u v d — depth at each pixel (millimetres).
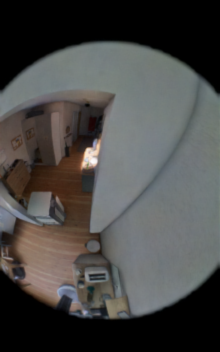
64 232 1420
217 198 58
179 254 107
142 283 151
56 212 1054
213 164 73
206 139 79
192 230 107
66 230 1468
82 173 1802
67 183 2372
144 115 133
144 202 357
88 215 1878
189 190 149
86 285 347
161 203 253
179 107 95
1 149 644
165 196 240
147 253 243
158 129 157
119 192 355
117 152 207
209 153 80
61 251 1084
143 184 330
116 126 154
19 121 955
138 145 194
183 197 167
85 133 5487
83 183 2053
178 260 96
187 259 70
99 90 88
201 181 112
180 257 97
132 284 201
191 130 120
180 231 145
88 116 4501
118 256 518
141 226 344
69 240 1329
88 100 1688
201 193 109
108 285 391
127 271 319
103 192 342
